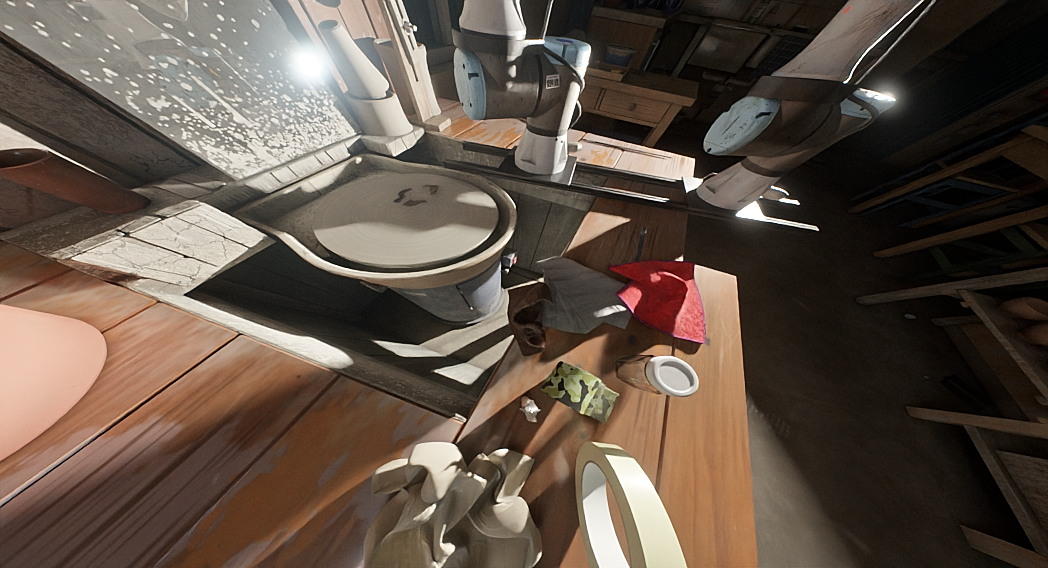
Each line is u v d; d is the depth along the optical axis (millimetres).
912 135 2423
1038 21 1984
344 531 176
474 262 375
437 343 930
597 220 430
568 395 201
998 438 799
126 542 163
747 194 416
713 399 261
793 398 941
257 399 219
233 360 237
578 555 181
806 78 251
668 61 2432
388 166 541
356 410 222
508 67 274
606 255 378
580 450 210
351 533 177
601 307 302
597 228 416
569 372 217
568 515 194
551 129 381
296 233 413
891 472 820
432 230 412
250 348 245
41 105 270
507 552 160
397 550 160
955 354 1149
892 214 1929
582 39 1086
